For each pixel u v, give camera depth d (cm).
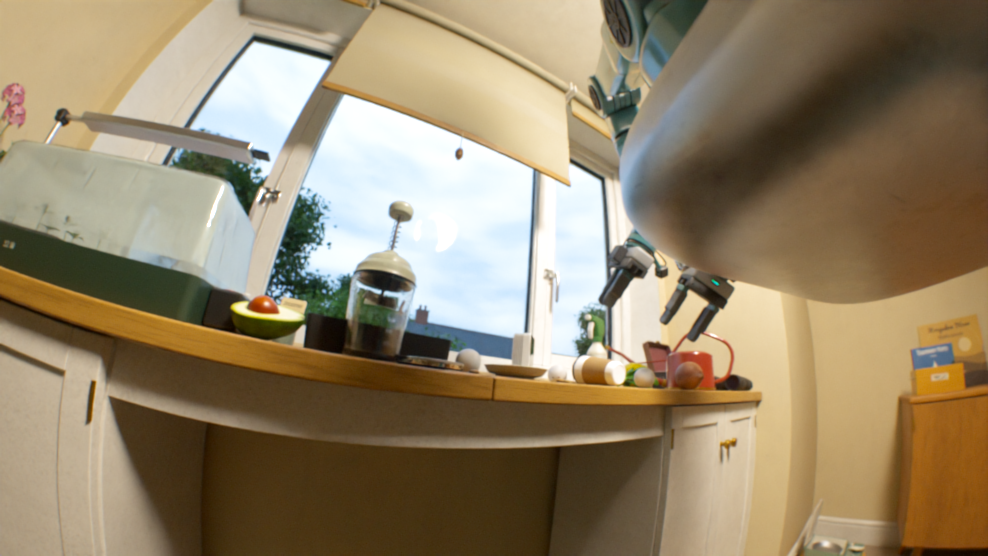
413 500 63.7
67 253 18.5
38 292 13.2
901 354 71.9
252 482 48.7
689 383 65.5
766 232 16.5
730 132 12.6
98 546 12.7
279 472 52.0
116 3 26.6
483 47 104.3
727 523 64.5
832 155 9.4
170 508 29.5
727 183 14.8
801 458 77.5
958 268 10.8
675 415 56.7
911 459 44.1
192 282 27.4
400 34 85.7
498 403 40.5
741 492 71.0
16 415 10.3
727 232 18.1
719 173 14.7
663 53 19.8
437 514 65.4
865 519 65.3
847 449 85.4
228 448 48.1
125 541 17.2
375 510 59.3
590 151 153.2
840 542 58.7
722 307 48.2
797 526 72.5
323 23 89.5
